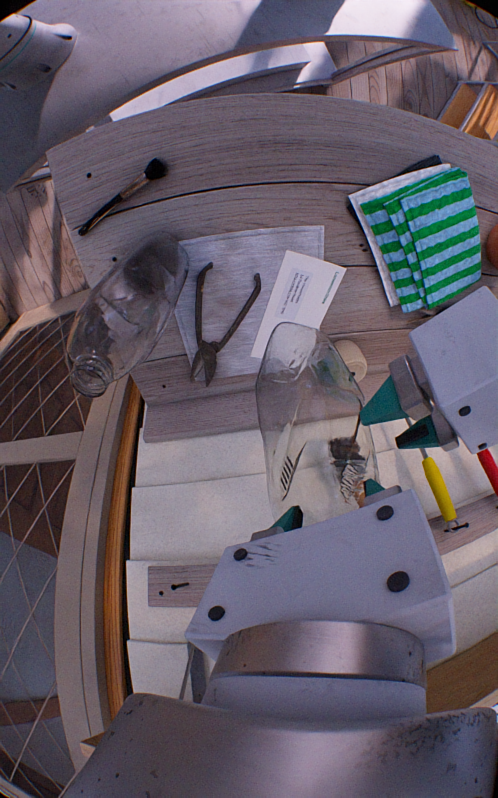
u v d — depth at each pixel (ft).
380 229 1.157
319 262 1.357
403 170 0.944
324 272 1.404
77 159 0.774
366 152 0.900
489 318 0.292
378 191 1.024
